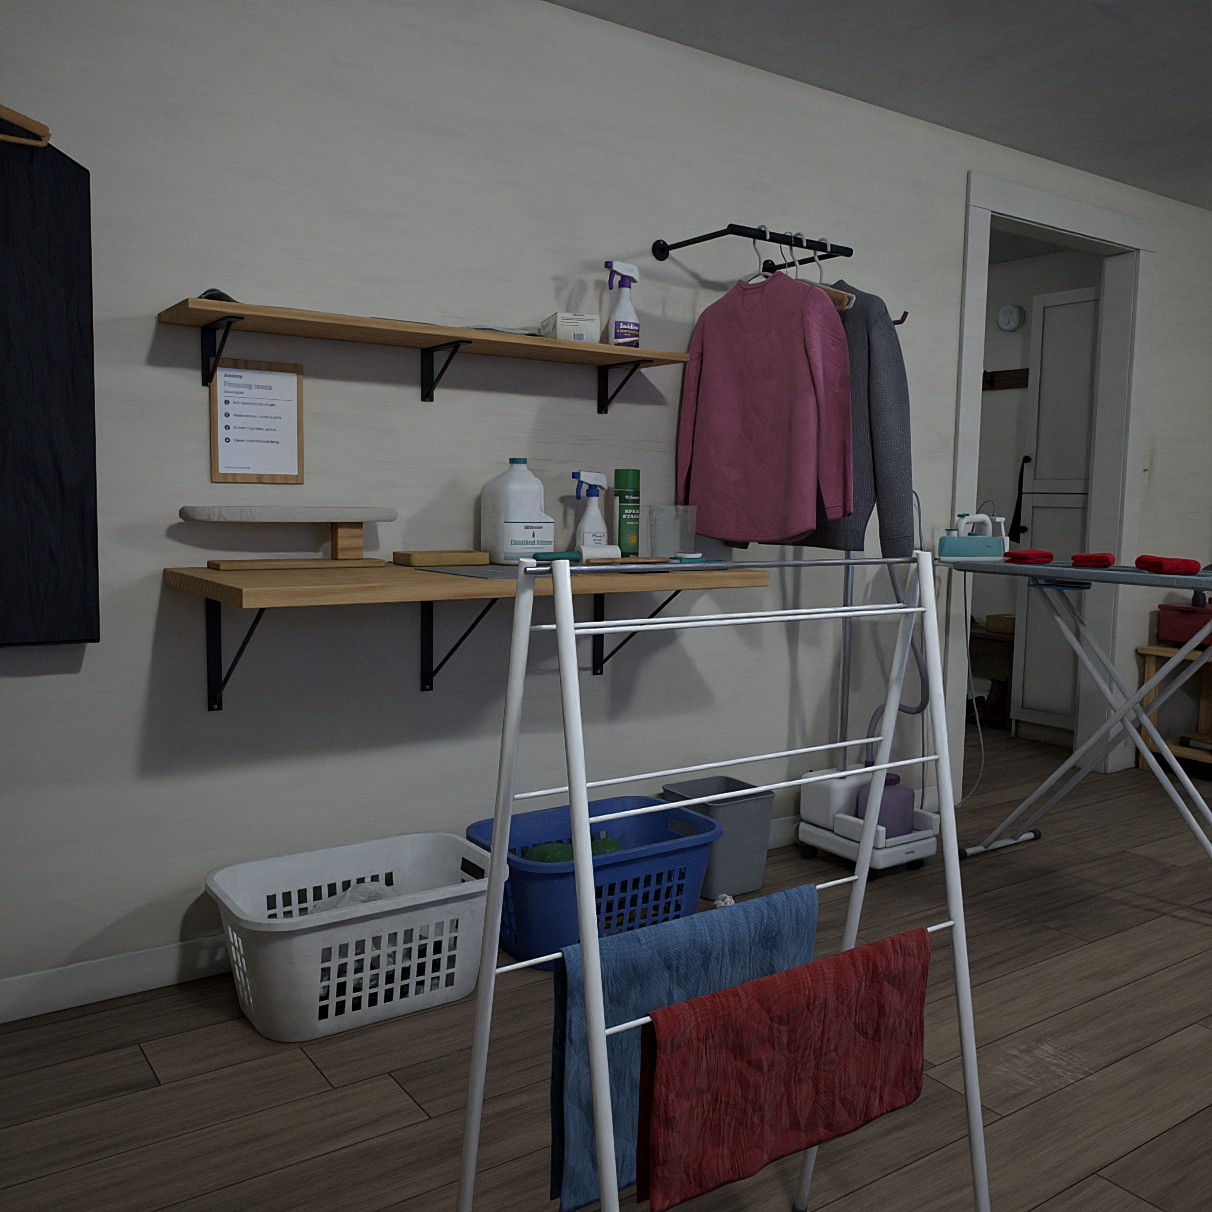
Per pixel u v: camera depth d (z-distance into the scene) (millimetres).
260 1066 2056
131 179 2206
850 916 1528
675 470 3053
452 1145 1817
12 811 2187
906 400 2695
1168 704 4659
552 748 2904
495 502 2576
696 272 3032
